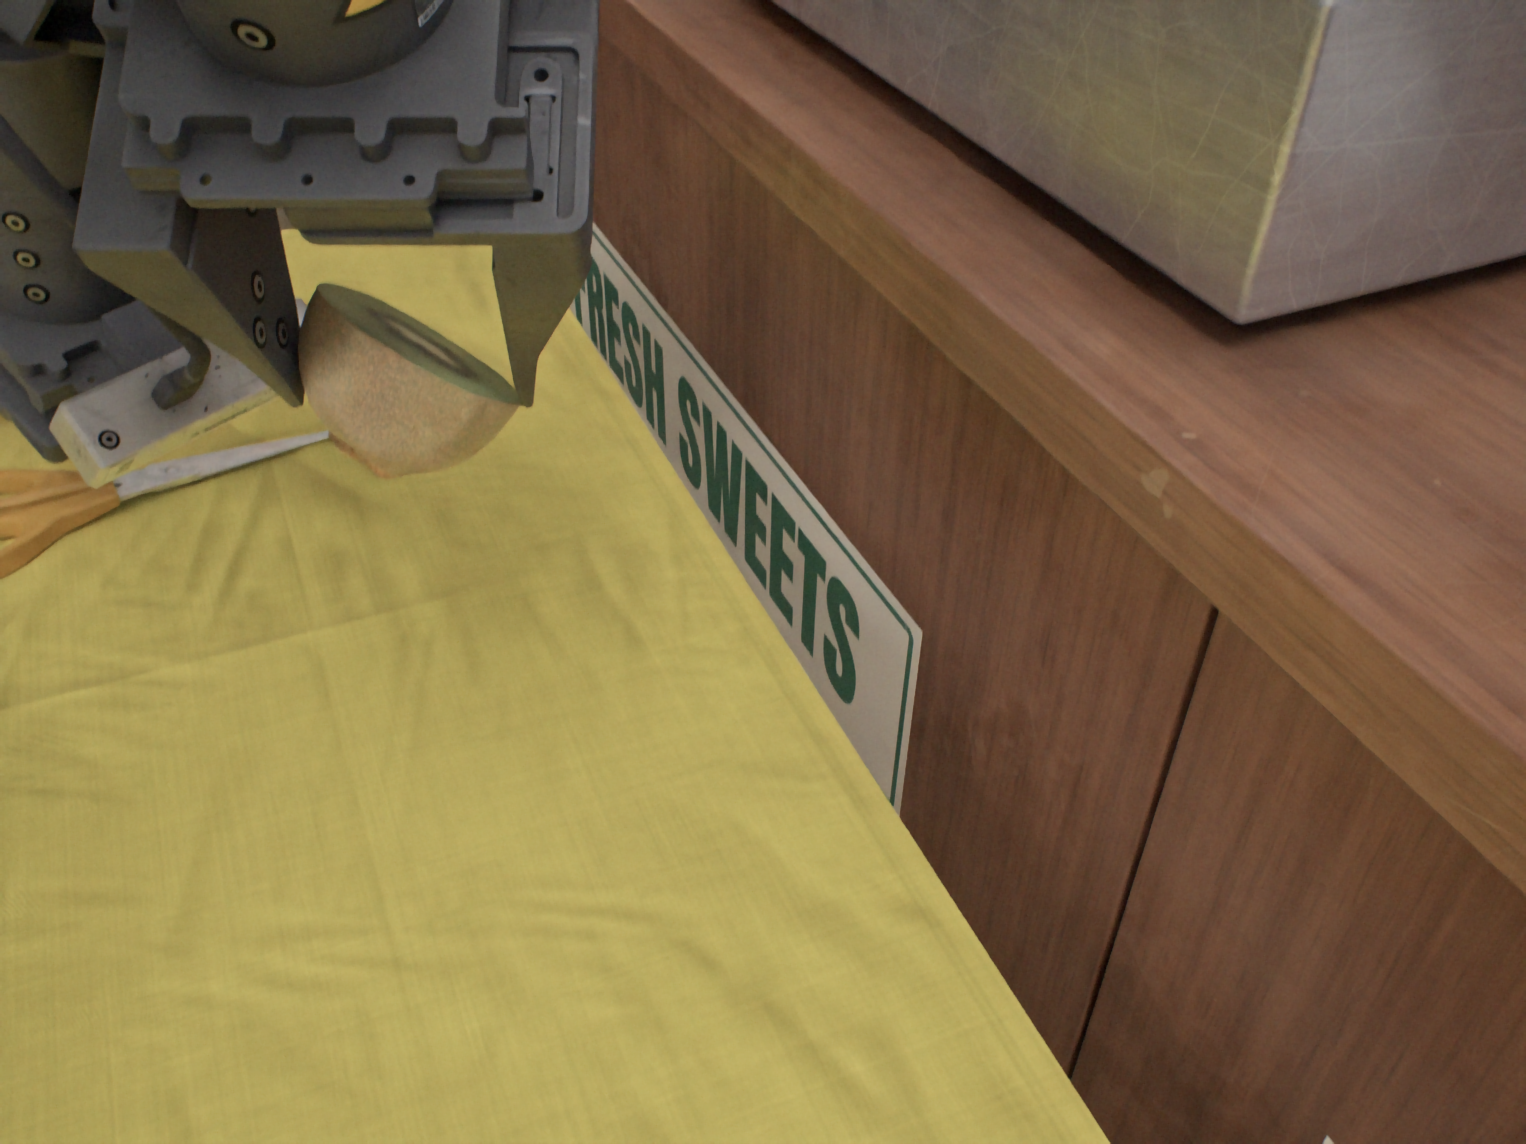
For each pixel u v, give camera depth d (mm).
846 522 708
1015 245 524
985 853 656
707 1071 411
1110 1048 589
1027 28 513
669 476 649
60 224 432
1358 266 456
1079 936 589
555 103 285
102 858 470
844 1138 395
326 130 267
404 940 446
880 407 635
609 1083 407
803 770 505
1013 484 541
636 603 577
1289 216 427
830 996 431
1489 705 333
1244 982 483
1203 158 444
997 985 435
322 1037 418
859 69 671
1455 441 422
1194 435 423
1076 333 472
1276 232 429
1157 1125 569
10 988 430
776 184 630
